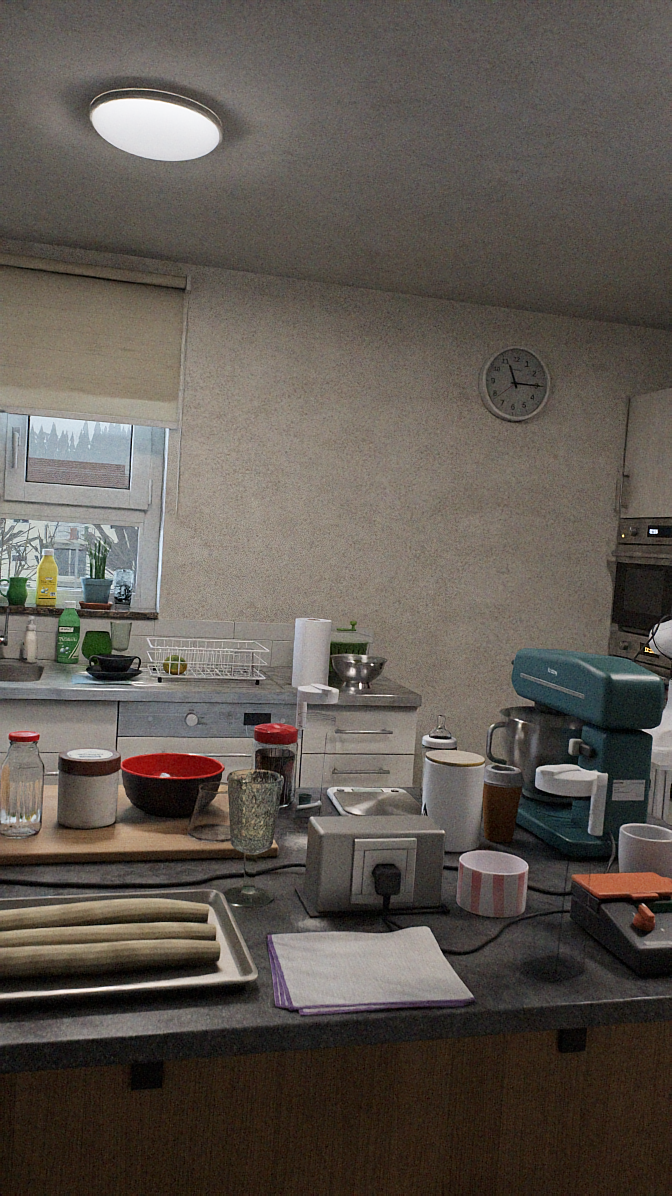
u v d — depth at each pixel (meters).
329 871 1.267
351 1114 1.324
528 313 3.849
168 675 3.161
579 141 2.250
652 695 1.570
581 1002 1.068
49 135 2.415
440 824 1.566
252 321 3.565
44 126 2.362
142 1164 1.252
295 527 3.667
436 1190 1.368
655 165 2.358
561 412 3.920
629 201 2.605
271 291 3.575
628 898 1.260
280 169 2.539
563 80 1.967
